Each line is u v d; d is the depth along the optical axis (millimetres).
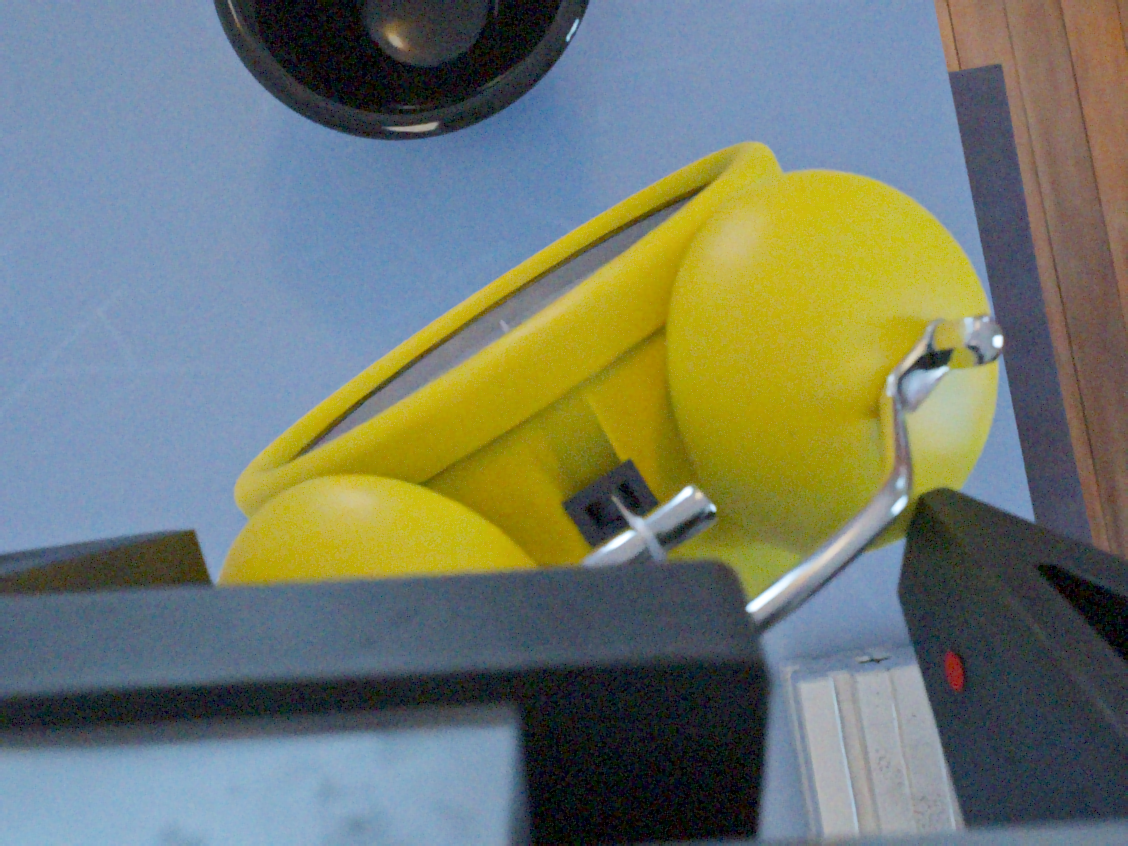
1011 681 75
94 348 405
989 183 1166
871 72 392
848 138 390
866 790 336
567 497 105
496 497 105
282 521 94
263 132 408
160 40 415
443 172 401
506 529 106
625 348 101
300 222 403
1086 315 1150
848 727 338
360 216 402
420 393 101
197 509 396
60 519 400
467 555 90
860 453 87
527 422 102
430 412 99
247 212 405
